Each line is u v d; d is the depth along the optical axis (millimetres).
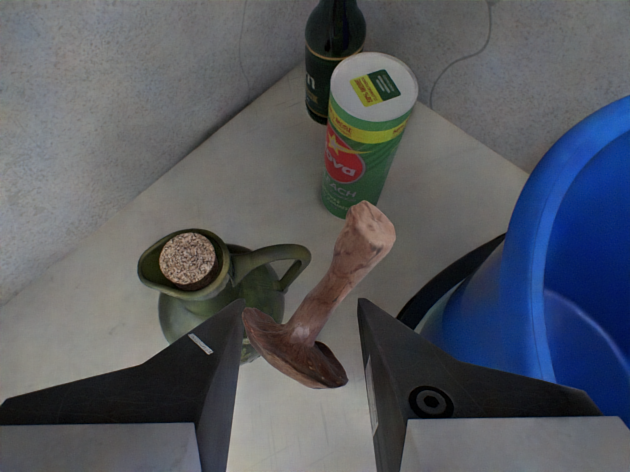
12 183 354
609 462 64
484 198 473
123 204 486
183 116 469
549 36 383
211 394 82
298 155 489
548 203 170
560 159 176
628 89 368
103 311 409
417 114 519
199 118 494
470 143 503
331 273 117
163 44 384
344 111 299
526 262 156
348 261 113
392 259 440
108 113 385
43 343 395
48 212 405
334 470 359
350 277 115
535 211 165
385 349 96
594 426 69
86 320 405
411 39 494
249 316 124
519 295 151
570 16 359
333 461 362
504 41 416
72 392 78
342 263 114
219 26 424
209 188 468
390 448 83
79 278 422
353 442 368
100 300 413
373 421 101
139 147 446
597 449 66
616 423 70
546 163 177
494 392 79
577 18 356
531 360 142
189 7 380
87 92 354
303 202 464
